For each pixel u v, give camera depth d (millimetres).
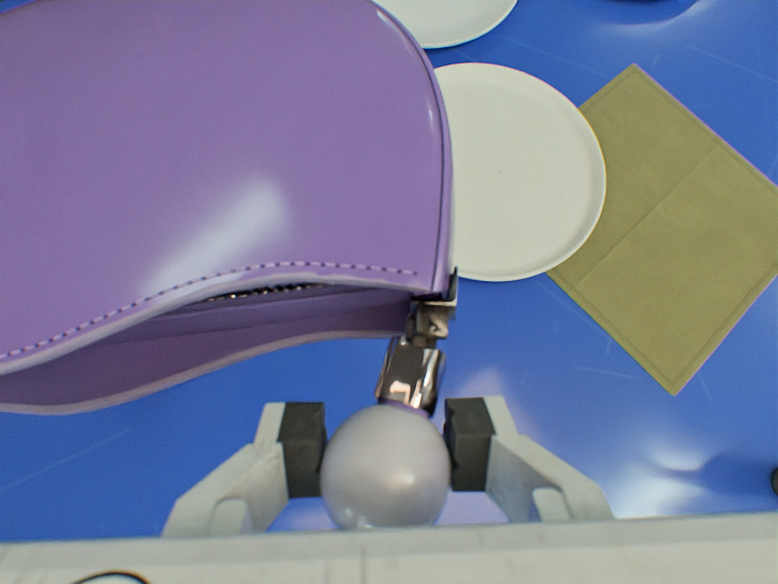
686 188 571
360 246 124
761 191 577
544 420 487
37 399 159
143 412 464
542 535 78
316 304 153
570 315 519
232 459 104
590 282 530
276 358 486
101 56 150
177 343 165
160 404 467
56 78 149
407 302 155
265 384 479
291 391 478
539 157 559
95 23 158
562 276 530
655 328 521
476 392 490
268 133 135
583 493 94
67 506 437
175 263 125
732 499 478
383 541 77
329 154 132
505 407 121
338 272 122
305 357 488
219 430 464
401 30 153
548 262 515
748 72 627
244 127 136
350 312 159
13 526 430
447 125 141
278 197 128
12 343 124
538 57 611
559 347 509
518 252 524
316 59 143
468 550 75
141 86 144
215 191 130
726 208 568
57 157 139
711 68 625
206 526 88
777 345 526
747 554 74
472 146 558
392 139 134
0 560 74
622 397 499
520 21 625
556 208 542
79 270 128
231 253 125
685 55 628
